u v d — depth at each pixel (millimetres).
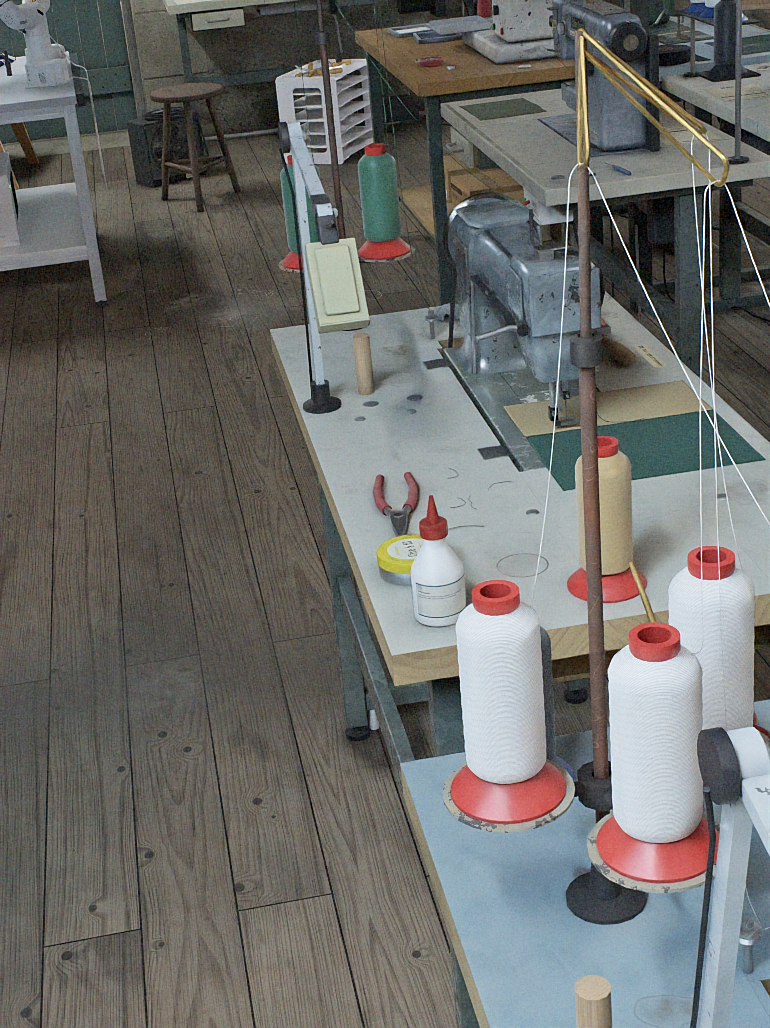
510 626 1198
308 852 2806
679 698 1118
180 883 2758
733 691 1248
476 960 1306
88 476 4439
